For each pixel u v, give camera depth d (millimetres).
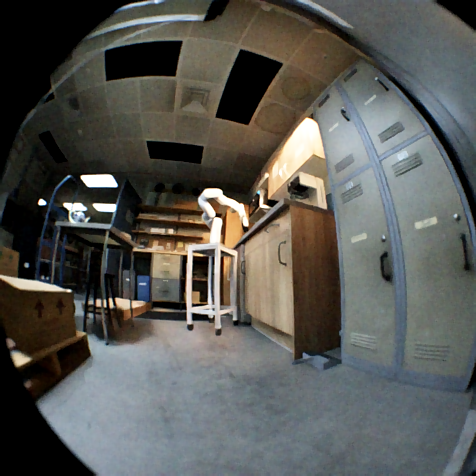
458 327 279
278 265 1007
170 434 182
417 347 388
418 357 373
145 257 2451
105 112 890
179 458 114
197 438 204
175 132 1917
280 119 2010
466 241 293
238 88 1414
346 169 757
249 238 1582
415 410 231
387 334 508
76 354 244
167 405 299
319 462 156
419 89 268
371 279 614
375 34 151
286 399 442
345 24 217
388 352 484
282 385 541
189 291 1288
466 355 222
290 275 880
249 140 2417
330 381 542
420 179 428
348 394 429
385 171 560
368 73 520
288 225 935
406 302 467
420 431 144
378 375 498
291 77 1305
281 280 960
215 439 218
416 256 453
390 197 549
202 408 341
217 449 183
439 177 361
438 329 340
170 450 127
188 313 1248
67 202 2227
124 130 1424
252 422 314
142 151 2053
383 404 320
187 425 242
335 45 792
